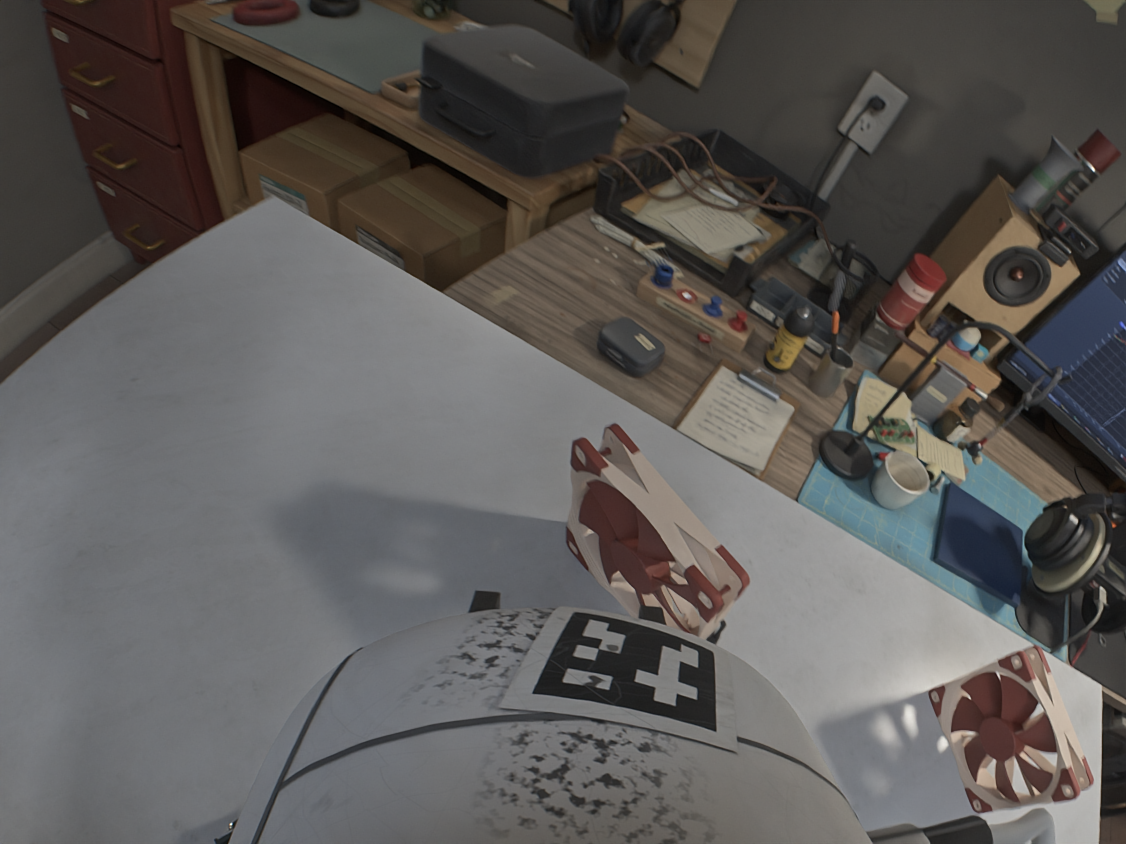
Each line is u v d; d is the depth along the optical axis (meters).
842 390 0.704
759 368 0.592
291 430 0.193
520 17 0.476
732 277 0.603
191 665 0.132
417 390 0.257
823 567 0.439
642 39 0.480
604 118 0.493
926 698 0.457
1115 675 0.867
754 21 0.538
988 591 0.728
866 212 0.809
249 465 0.171
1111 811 1.640
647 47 0.505
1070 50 0.552
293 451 0.192
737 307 0.631
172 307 0.134
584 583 0.304
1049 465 1.012
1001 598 0.739
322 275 0.216
